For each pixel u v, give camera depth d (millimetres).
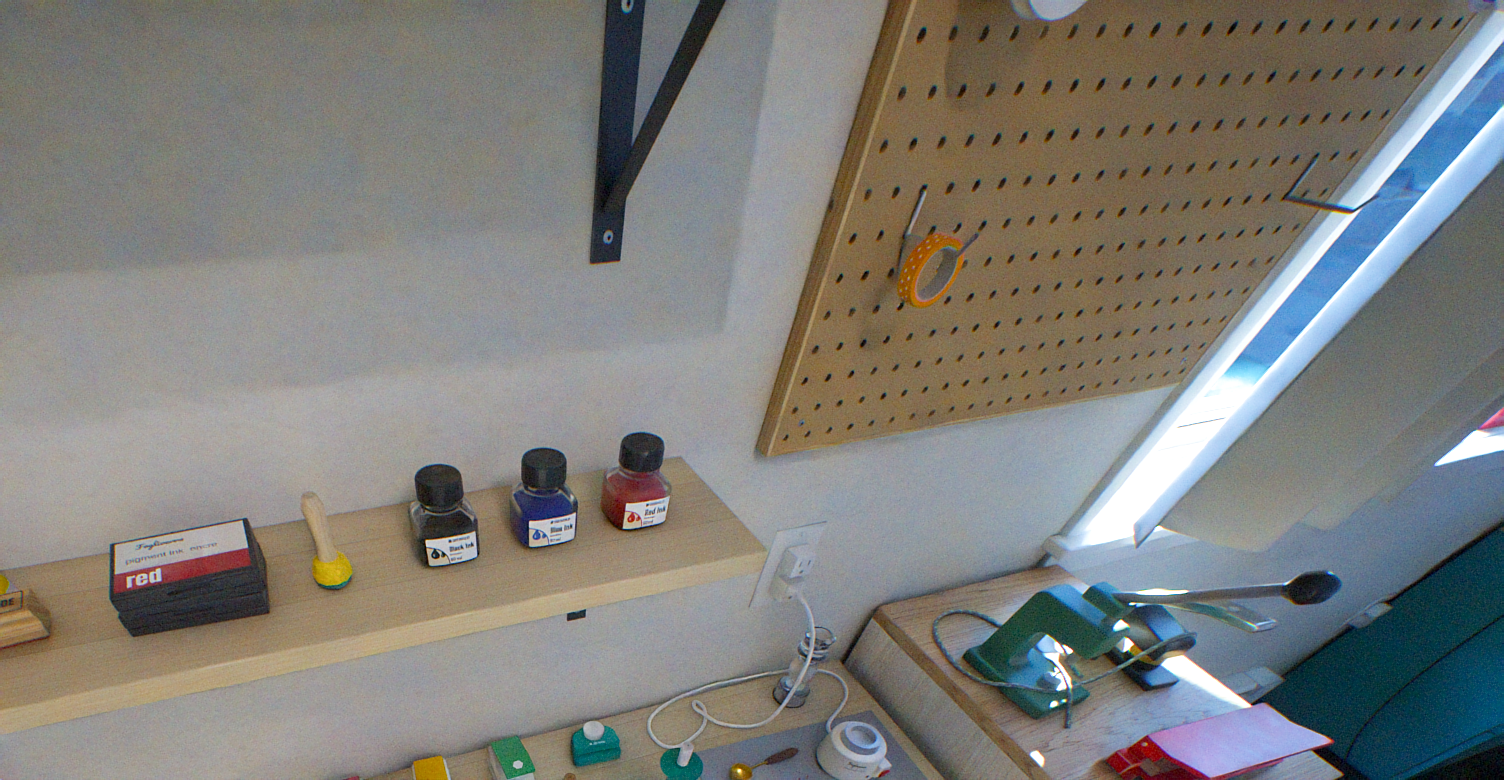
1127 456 814
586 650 785
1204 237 575
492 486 566
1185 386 742
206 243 379
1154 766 685
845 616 909
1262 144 522
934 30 393
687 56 318
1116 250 557
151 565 427
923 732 872
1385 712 1705
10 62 305
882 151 438
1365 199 615
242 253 387
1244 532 821
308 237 391
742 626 849
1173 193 531
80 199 348
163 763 705
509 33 351
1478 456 1073
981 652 809
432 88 358
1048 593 724
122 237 365
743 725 877
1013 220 505
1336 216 615
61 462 444
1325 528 863
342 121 357
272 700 683
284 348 433
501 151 389
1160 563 1090
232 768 747
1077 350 632
